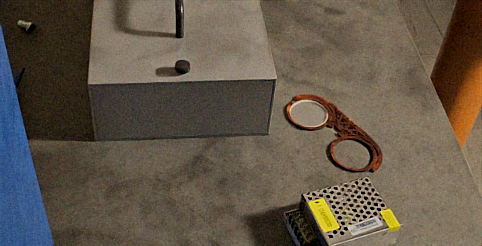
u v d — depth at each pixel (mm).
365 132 674
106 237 570
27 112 667
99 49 624
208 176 625
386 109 704
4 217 335
